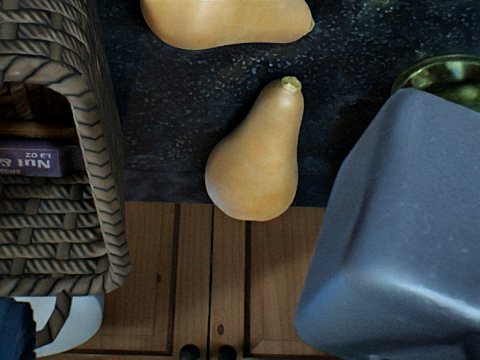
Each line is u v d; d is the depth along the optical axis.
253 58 0.771
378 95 0.802
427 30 0.746
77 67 0.612
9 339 0.223
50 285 0.783
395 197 0.111
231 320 1.926
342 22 0.741
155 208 2.060
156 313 1.931
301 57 0.769
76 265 0.793
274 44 0.759
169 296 1.956
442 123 0.117
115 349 1.890
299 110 0.774
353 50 0.763
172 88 0.798
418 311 0.108
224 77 0.787
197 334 1.907
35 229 0.809
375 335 0.115
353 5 0.728
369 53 0.765
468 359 0.104
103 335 1.900
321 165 0.872
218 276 1.978
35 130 0.805
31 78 0.595
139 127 0.835
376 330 0.114
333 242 0.118
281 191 0.796
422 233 0.110
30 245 0.802
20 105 0.801
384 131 0.117
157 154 0.862
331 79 0.788
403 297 0.107
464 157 0.115
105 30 0.749
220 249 2.012
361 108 0.814
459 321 0.107
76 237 0.804
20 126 0.806
